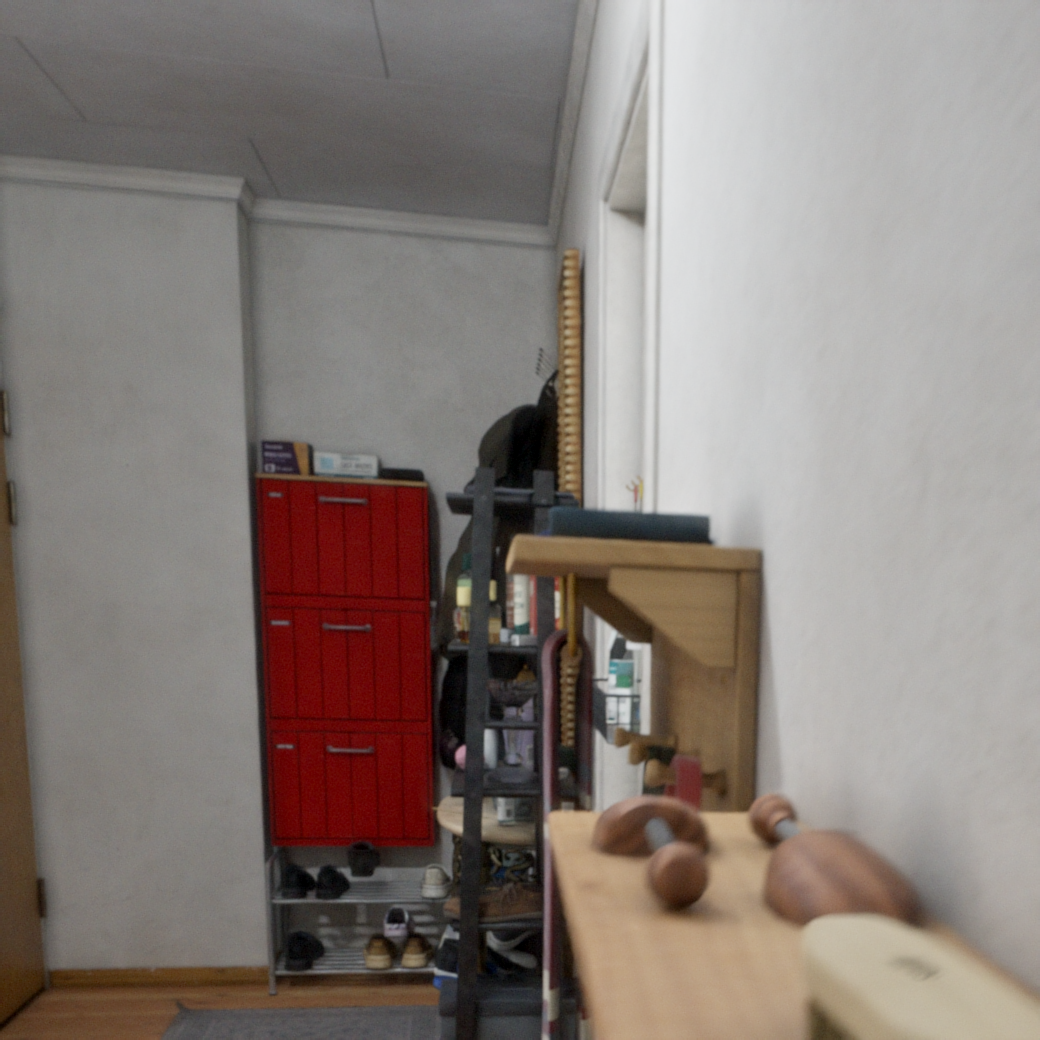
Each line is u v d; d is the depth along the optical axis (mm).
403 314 4604
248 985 4703
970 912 635
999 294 591
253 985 4706
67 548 4336
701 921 648
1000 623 594
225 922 4674
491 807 3686
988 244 603
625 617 1735
